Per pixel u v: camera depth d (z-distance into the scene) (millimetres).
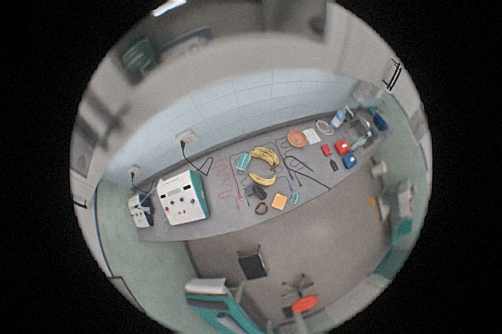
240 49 80
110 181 435
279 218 1381
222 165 754
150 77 61
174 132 503
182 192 574
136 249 440
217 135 679
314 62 106
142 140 415
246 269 970
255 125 723
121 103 56
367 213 1142
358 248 930
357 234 1052
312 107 706
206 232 594
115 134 78
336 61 97
